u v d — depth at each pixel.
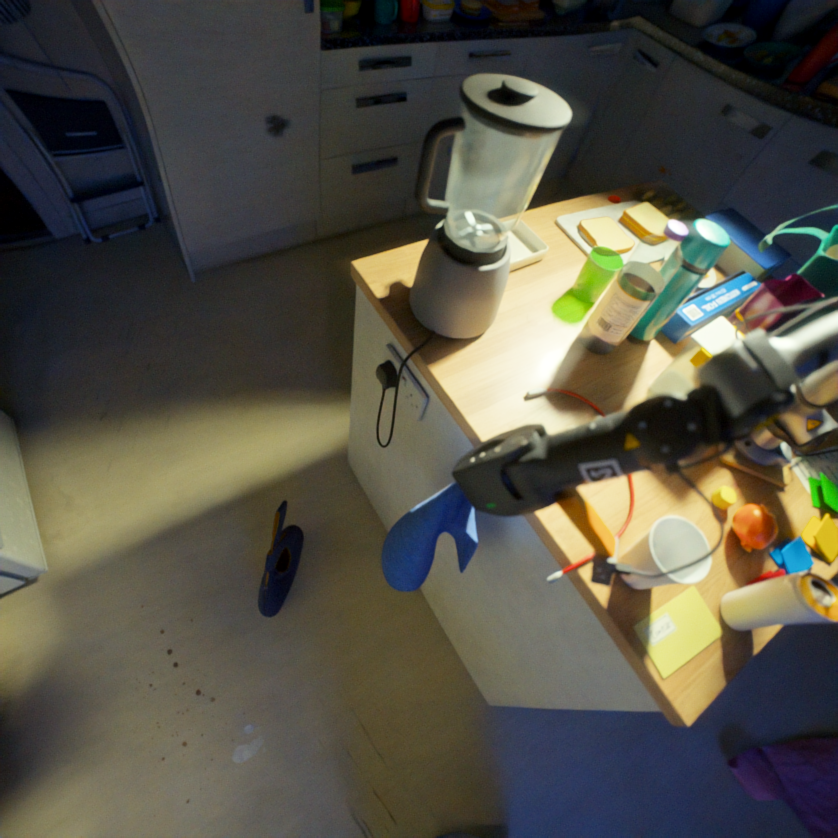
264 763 1.197
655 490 0.753
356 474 1.639
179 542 1.462
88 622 1.299
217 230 1.880
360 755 1.243
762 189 1.934
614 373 0.870
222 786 1.156
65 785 1.133
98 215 2.063
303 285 2.099
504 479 0.533
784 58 1.903
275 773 1.188
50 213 1.942
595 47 2.059
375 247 2.300
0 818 1.117
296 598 1.432
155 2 1.233
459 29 1.686
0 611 1.283
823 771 1.393
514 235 1.032
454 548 1.074
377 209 2.318
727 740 1.390
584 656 0.750
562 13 1.932
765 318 0.761
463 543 0.773
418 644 1.417
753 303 0.772
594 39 2.051
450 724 1.317
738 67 1.871
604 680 0.723
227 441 1.661
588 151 2.611
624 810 1.259
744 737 1.403
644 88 2.173
